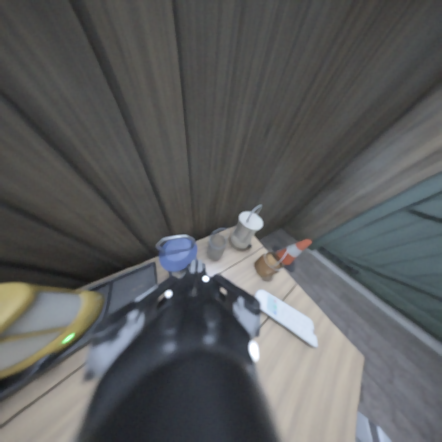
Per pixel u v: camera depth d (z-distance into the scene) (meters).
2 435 0.186
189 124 0.212
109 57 0.137
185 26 0.148
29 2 0.110
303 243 1.011
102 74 0.136
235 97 0.221
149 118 0.179
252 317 0.082
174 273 0.256
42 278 0.275
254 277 0.378
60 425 0.189
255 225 0.347
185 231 0.443
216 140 0.251
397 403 0.719
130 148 0.188
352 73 0.335
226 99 0.209
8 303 0.152
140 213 0.285
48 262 0.261
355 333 0.897
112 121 0.161
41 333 0.176
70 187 0.188
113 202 0.239
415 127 0.750
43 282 0.285
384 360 0.828
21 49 0.119
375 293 1.093
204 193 0.350
